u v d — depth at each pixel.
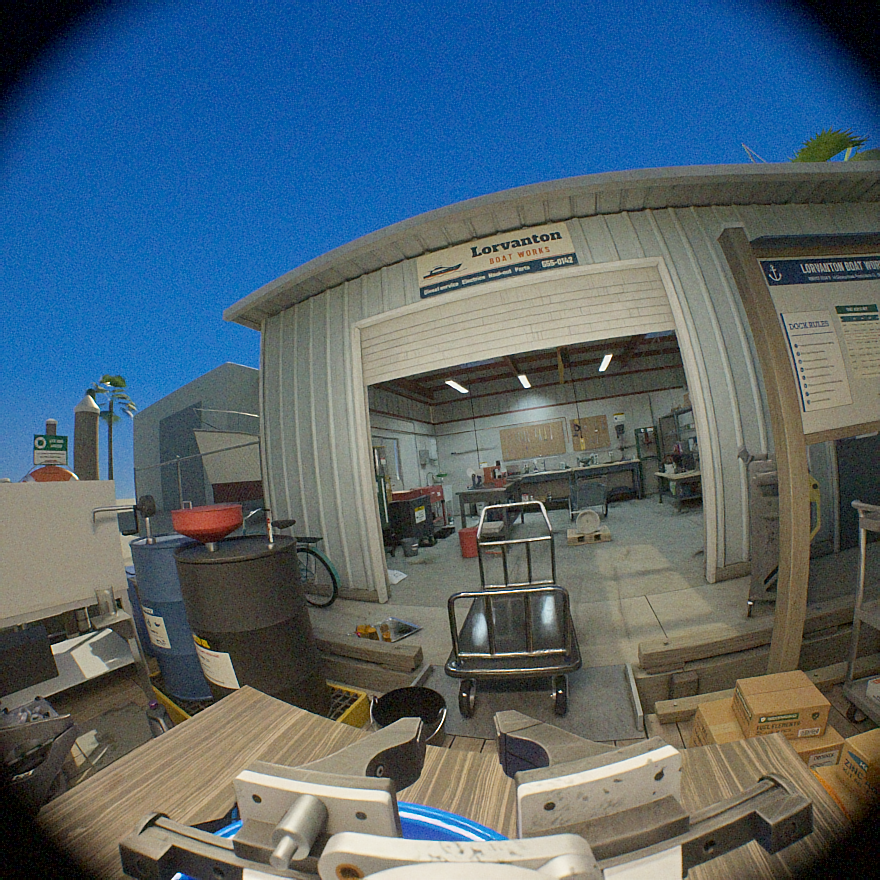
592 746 0.072
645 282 2.463
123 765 0.272
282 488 3.554
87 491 1.190
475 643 1.608
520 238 2.729
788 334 0.793
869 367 0.652
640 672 1.349
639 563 3.009
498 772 0.360
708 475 2.145
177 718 1.006
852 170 1.185
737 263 0.859
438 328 3.107
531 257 2.692
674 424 7.009
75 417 2.068
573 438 7.838
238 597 0.990
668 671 1.271
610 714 1.106
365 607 2.945
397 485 6.647
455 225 2.741
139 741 0.833
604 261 2.504
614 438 7.520
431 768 0.382
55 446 1.639
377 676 1.813
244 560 1.029
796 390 0.768
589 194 2.295
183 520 1.034
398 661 1.788
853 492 1.596
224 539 1.422
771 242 0.783
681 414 6.471
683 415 6.931
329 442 3.340
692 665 1.240
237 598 0.987
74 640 1.233
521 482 7.597
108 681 1.188
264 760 0.370
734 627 1.233
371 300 3.259
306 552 2.909
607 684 1.338
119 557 1.301
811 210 1.704
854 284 0.663
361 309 3.294
